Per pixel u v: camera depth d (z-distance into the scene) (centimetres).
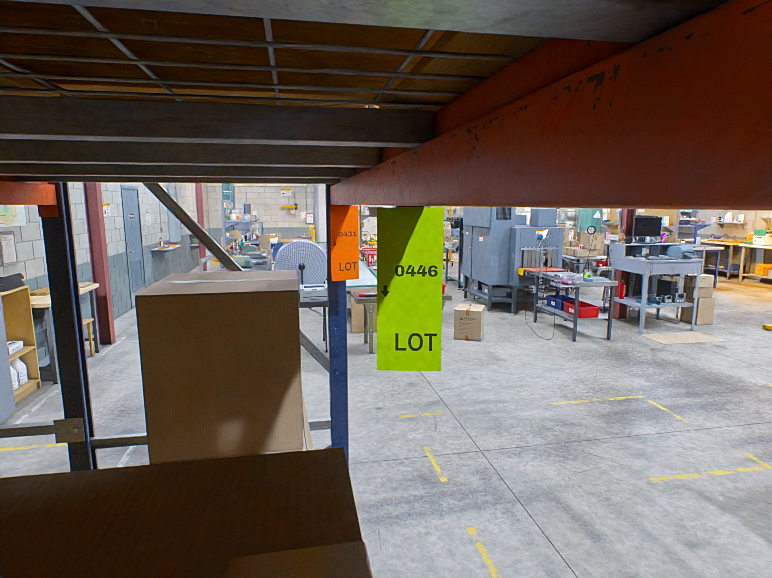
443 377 523.5
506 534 274.6
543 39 36.6
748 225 1208.1
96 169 122.5
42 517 35.5
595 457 358.0
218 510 36.3
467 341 660.7
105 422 415.8
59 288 183.9
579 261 1407.7
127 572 30.2
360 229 1047.3
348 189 133.1
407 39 63.5
